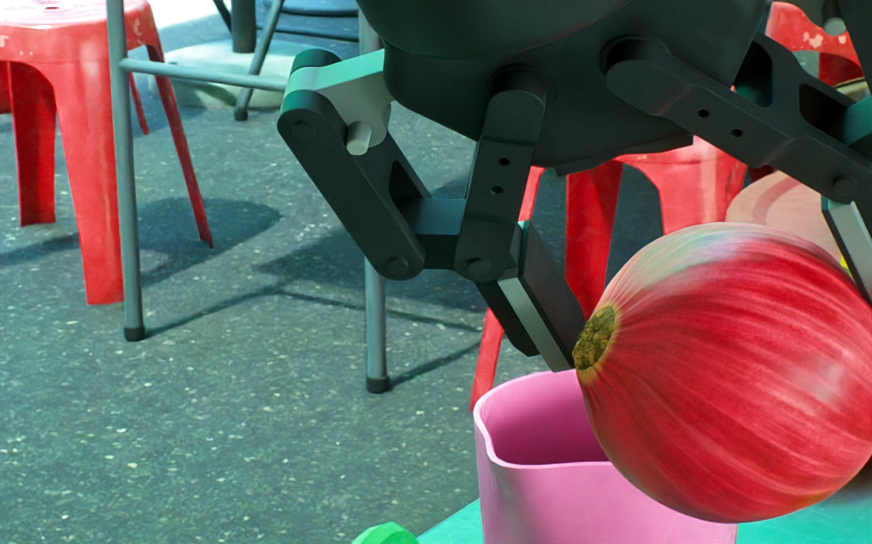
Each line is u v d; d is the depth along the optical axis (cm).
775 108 50.8
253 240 382.8
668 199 287.4
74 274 367.8
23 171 388.7
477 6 46.4
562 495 76.2
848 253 53.3
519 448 83.8
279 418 307.1
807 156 51.3
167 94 372.8
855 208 52.6
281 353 330.9
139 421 307.3
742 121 50.2
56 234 388.6
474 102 51.5
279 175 420.1
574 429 84.6
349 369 324.1
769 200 178.0
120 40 322.4
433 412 307.9
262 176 419.8
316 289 357.8
